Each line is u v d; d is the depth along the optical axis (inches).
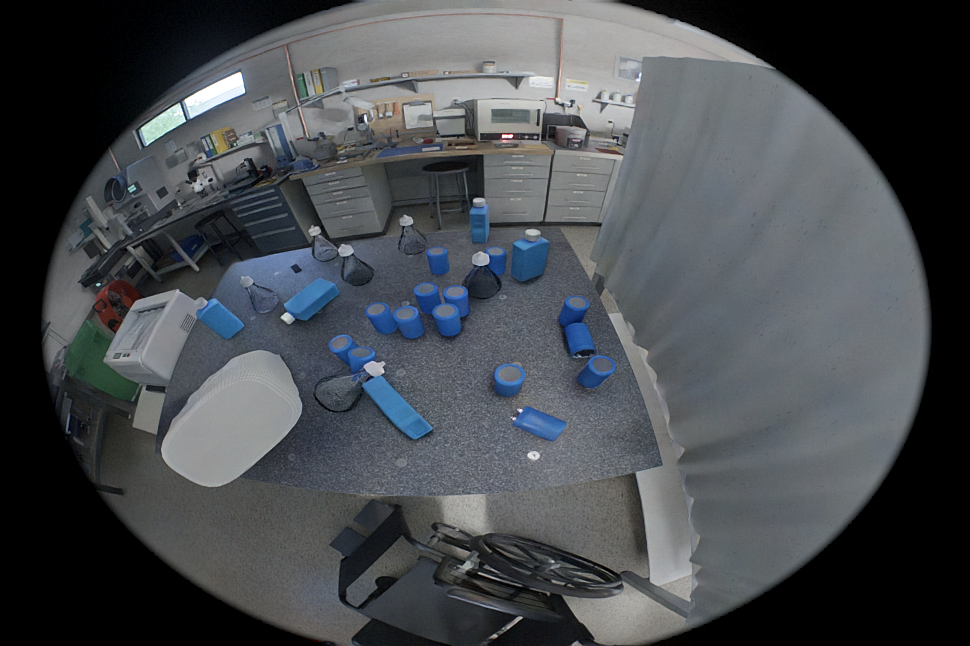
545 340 25.80
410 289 30.11
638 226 28.09
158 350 21.18
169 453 9.47
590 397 22.16
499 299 29.00
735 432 17.22
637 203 27.60
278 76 40.84
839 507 4.78
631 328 36.73
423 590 19.36
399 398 18.57
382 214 89.31
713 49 26.47
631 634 16.18
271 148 62.47
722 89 8.89
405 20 30.16
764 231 12.94
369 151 67.51
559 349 25.17
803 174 7.83
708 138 13.80
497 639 12.33
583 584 17.94
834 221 7.27
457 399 22.31
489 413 21.53
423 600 18.15
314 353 25.04
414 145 71.01
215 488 38.75
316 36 28.51
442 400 22.25
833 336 9.07
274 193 66.90
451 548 36.59
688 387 23.89
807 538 5.38
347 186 70.69
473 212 30.64
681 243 22.40
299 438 19.62
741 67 5.44
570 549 35.70
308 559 31.50
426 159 87.92
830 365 9.10
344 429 20.42
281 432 14.44
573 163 69.88
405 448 19.63
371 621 13.94
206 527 30.61
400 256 33.85
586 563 33.15
